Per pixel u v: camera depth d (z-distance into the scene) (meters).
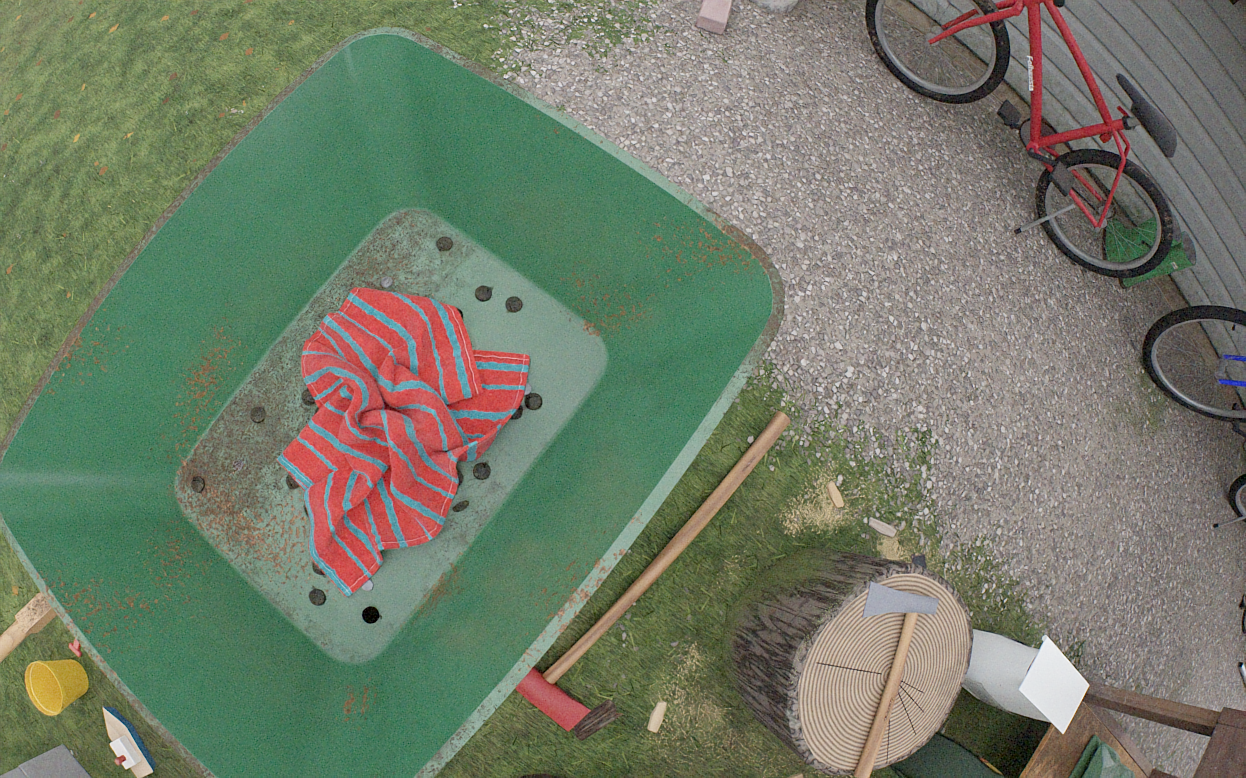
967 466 1.191
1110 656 1.056
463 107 0.668
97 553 0.573
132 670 0.483
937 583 0.807
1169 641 1.049
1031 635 1.087
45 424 0.548
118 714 1.010
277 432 0.768
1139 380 1.257
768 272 0.571
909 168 1.375
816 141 1.378
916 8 1.453
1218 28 0.572
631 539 0.512
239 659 0.601
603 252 0.705
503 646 0.520
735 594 1.127
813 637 0.790
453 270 0.824
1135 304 1.321
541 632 0.493
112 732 0.974
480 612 0.601
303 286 0.789
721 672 1.088
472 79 0.629
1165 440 1.212
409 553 0.738
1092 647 1.067
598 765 1.041
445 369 0.775
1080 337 1.281
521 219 0.749
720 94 1.400
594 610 1.118
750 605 1.046
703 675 1.088
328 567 0.723
